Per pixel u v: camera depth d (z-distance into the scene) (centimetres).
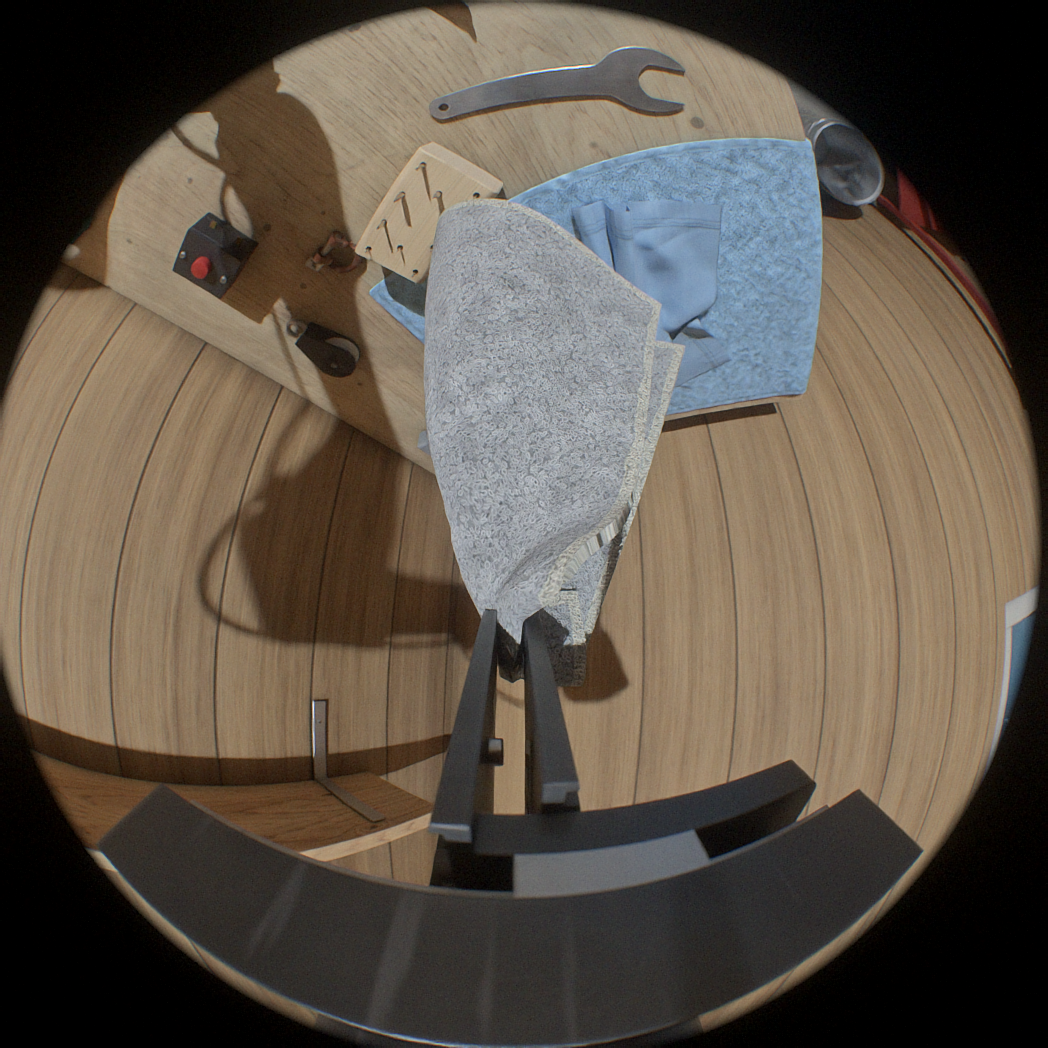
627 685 47.1
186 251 13.2
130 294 14.9
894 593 27.7
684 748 39.6
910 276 23.5
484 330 11.8
